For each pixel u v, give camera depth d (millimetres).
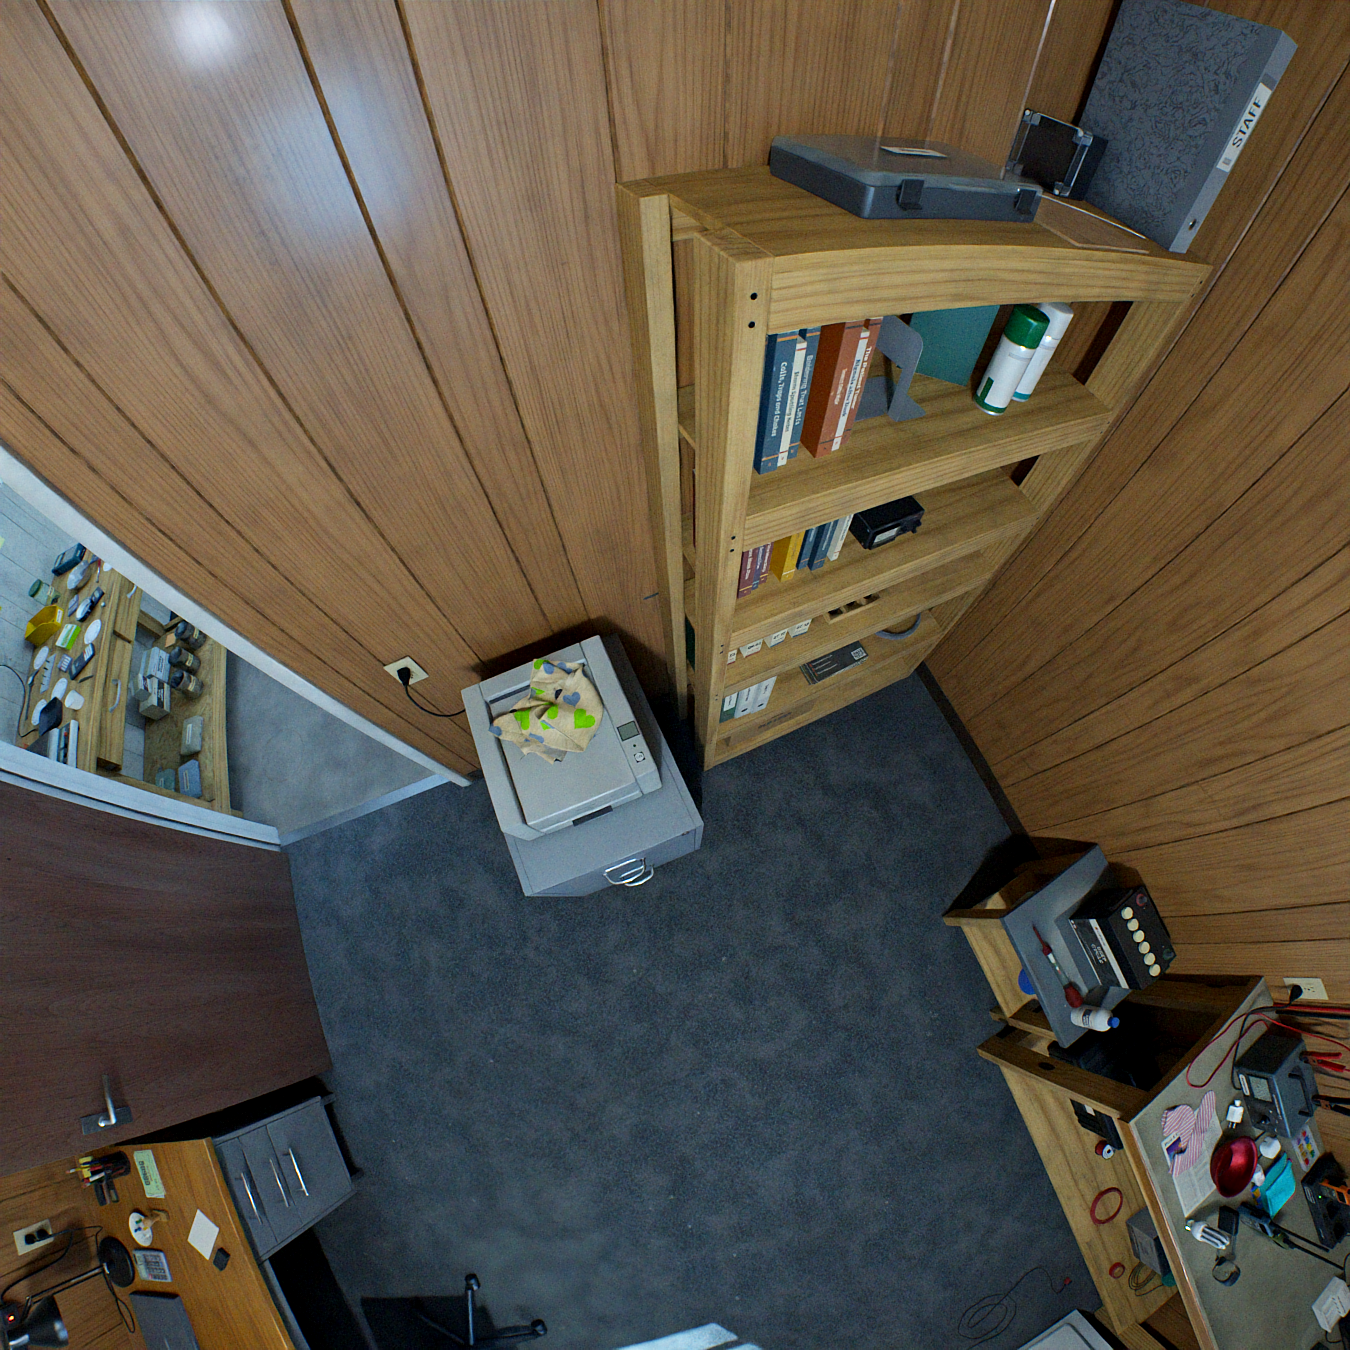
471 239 497
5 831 696
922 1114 1387
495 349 645
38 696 1245
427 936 1740
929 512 1125
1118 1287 821
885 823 1872
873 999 1595
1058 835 1551
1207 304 570
